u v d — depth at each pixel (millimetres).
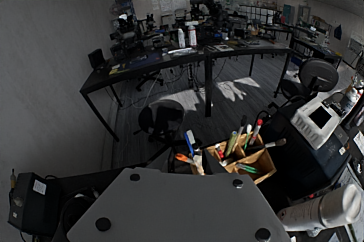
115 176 376
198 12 1669
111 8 1915
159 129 806
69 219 55
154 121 853
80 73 1056
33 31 406
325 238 115
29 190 201
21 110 381
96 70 1092
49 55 611
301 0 3327
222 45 1047
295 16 4422
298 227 134
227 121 1394
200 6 5381
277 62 2271
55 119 659
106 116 1511
